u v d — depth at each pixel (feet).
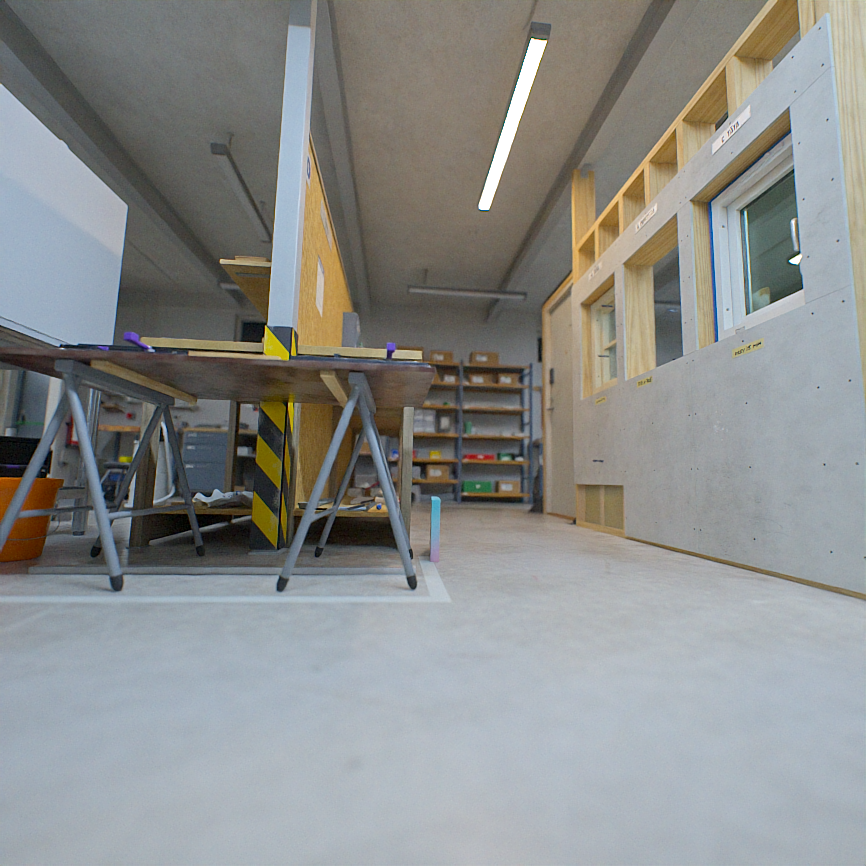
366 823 1.270
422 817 1.298
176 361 3.790
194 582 4.051
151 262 18.271
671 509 6.737
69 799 1.336
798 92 4.791
